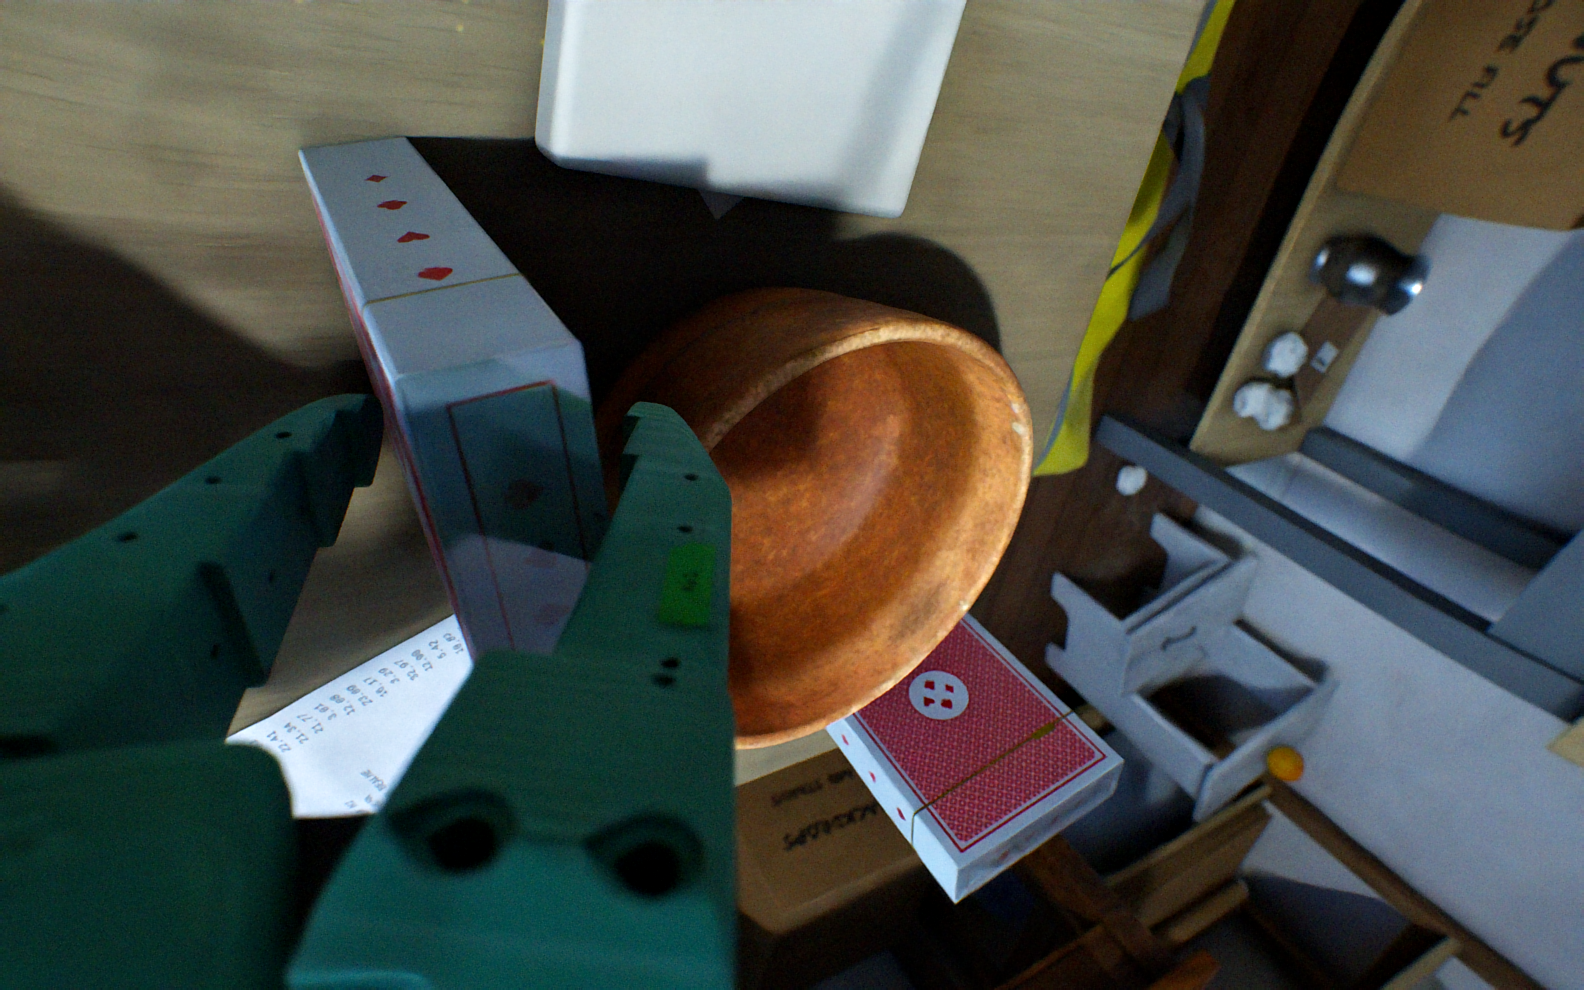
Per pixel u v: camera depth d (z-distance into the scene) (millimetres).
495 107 152
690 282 191
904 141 185
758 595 234
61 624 67
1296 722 1835
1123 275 1047
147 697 68
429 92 146
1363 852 1934
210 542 77
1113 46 220
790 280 205
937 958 1881
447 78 146
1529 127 1216
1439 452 1736
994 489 213
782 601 235
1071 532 1918
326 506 97
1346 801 1990
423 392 79
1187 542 2024
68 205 130
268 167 139
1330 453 1823
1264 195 1631
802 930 1547
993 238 233
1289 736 1867
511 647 100
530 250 169
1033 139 222
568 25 140
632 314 187
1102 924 1379
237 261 144
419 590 196
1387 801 1917
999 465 209
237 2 128
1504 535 1592
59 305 136
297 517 93
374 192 121
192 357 148
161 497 82
